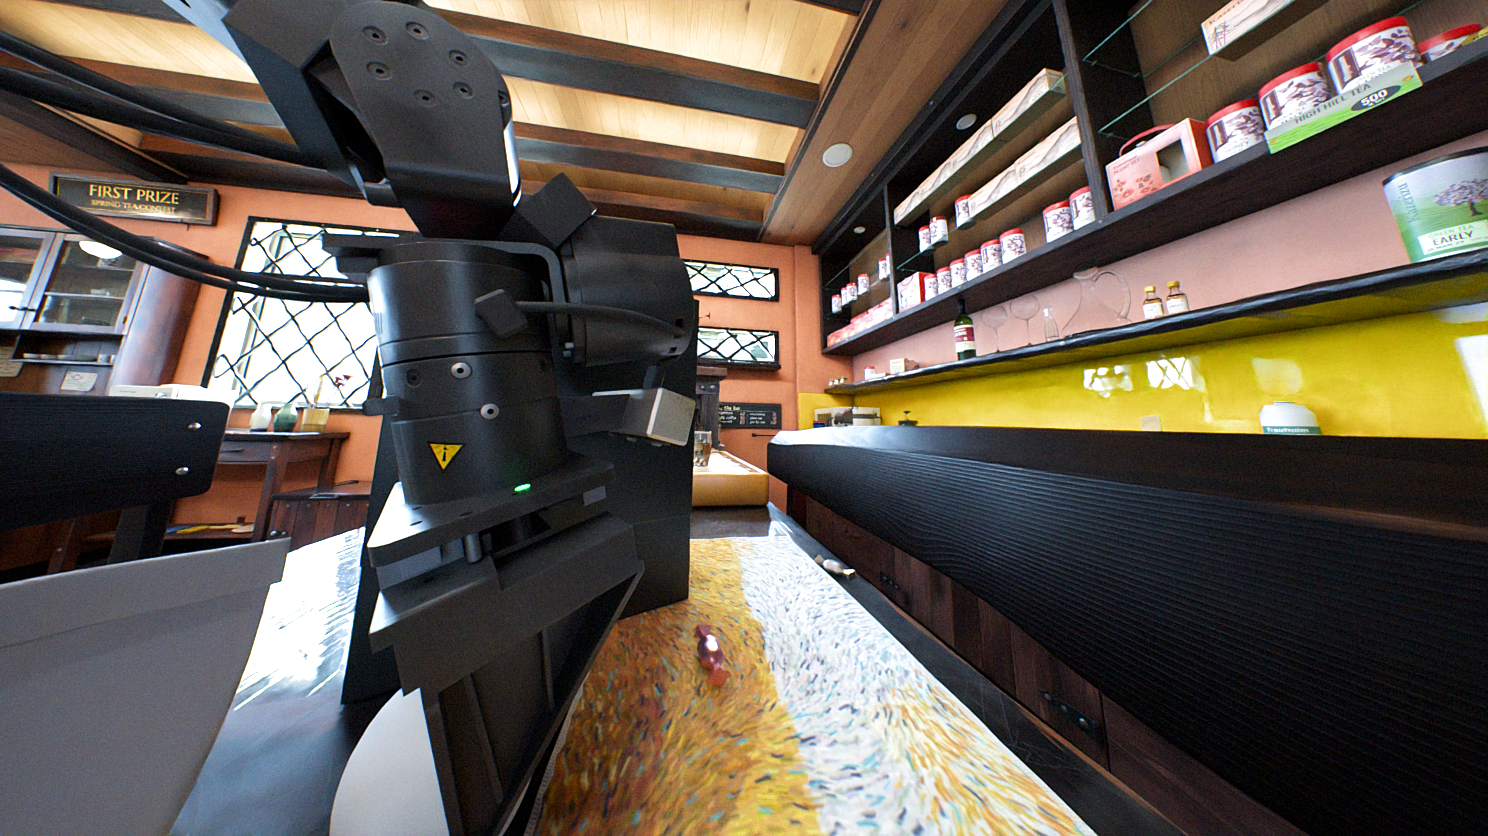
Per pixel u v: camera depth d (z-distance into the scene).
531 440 0.131
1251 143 0.713
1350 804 0.142
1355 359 0.718
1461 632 0.124
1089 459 0.255
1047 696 0.862
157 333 1.959
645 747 0.160
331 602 0.277
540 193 0.136
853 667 0.218
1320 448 0.170
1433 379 0.639
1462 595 0.124
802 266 2.925
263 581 0.051
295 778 0.142
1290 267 0.806
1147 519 0.211
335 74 0.109
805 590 0.320
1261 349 0.840
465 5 1.495
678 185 2.672
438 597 0.084
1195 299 0.959
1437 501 0.134
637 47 1.500
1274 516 0.165
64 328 1.783
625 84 1.579
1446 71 0.511
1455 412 0.619
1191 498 0.193
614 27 1.580
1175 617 0.197
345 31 0.106
